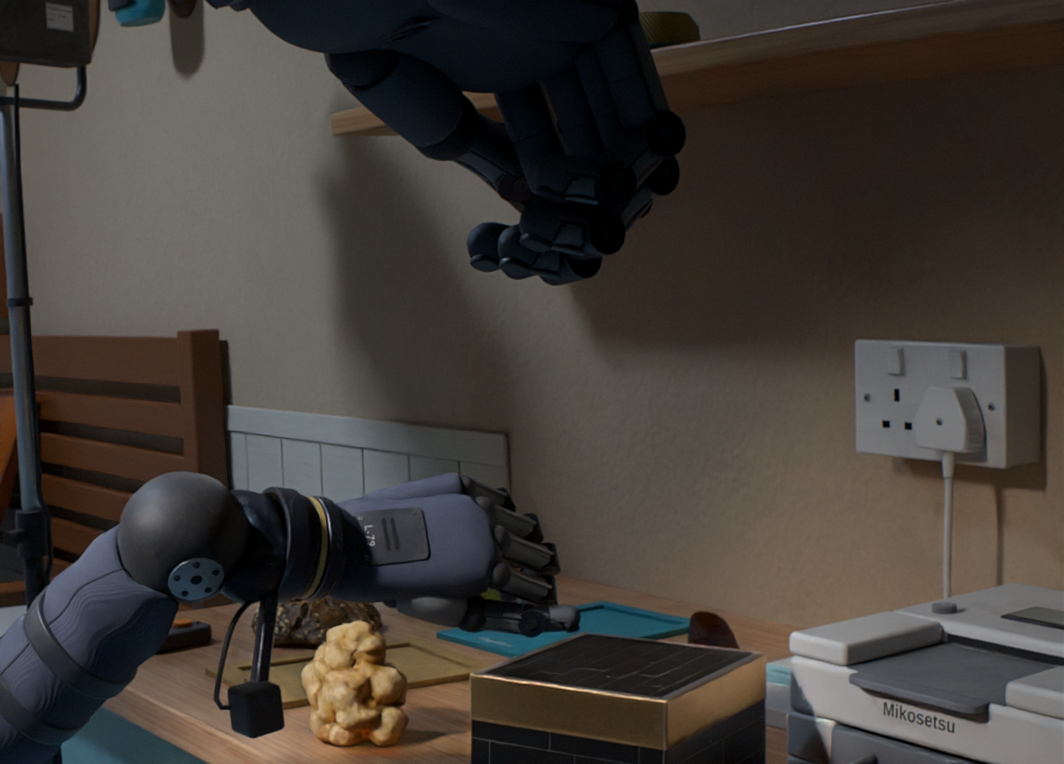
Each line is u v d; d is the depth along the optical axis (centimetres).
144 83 241.6
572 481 161.6
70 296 277.9
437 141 49.8
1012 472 112.3
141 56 241.4
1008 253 110.1
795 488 133.6
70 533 276.7
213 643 143.2
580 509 160.9
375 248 189.7
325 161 197.5
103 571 93.0
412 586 94.1
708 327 141.1
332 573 93.3
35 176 286.6
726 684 90.6
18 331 182.3
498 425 171.9
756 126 132.2
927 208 116.6
